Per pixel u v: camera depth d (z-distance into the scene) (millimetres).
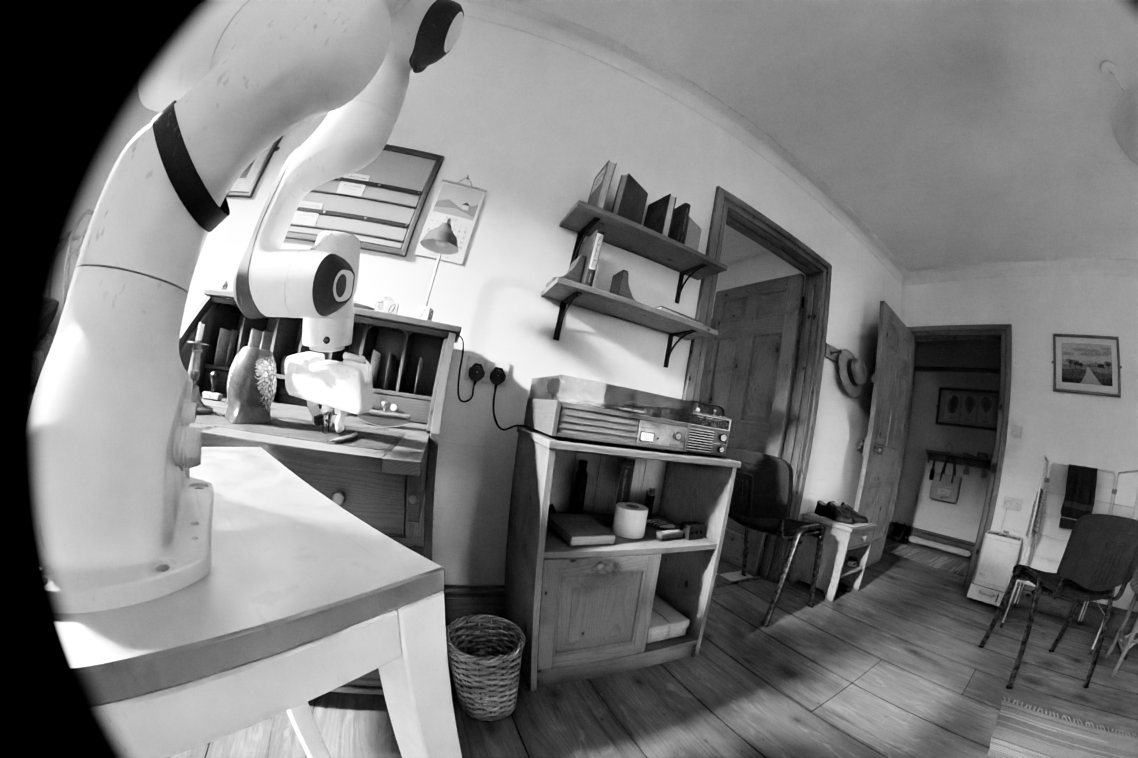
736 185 1664
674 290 1534
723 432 1289
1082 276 1508
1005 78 656
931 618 1690
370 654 129
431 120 860
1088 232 1188
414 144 854
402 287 954
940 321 2575
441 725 171
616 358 1424
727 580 2120
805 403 2146
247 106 58
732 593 1936
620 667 1104
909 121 1203
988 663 1144
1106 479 1387
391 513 648
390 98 278
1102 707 552
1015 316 2025
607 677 1068
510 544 1172
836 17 756
